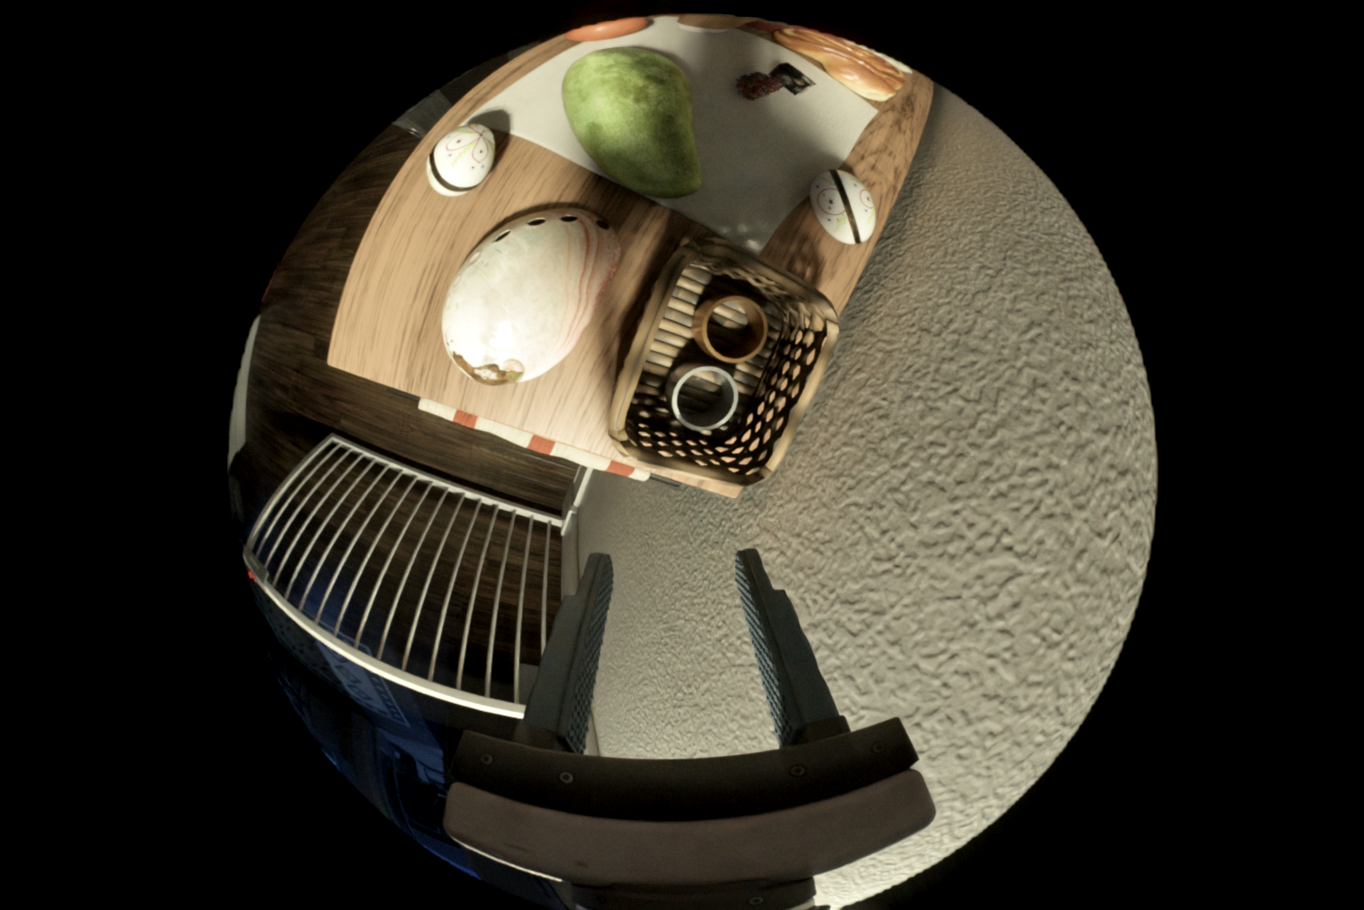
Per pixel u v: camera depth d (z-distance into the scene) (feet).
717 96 0.425
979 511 0.445
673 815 0.168
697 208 0.588
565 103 0.303
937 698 0.382
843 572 0.673
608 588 0.583
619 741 1.257
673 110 0.346
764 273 0.528
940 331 0.582
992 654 0.332
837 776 0.190
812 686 0.330
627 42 0.231
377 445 2.857
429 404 0.864
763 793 0.186
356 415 2.596
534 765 0.199
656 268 0.640
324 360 2.095
